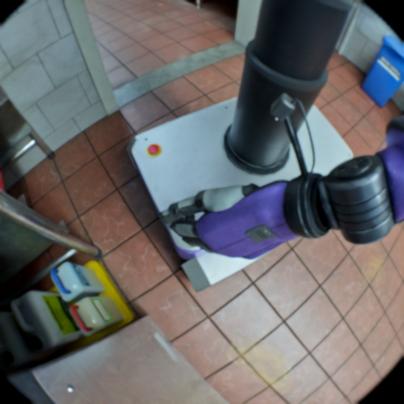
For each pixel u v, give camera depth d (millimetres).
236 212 336
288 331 721
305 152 664
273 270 809
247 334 725
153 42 1317
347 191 201
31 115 753
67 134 987
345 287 768
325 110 1097
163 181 628
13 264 515
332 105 1116
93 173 953
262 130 485
